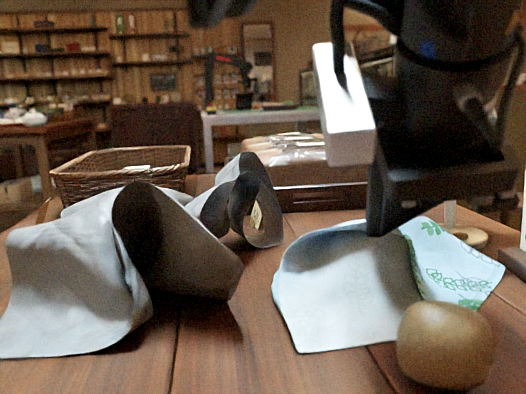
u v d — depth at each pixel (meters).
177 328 0.347
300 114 3.279
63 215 0.449
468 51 0.231
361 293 0.354
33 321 0.348
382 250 0.368
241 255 0.495
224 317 0.358
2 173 5.553
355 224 0.365
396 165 0.272
